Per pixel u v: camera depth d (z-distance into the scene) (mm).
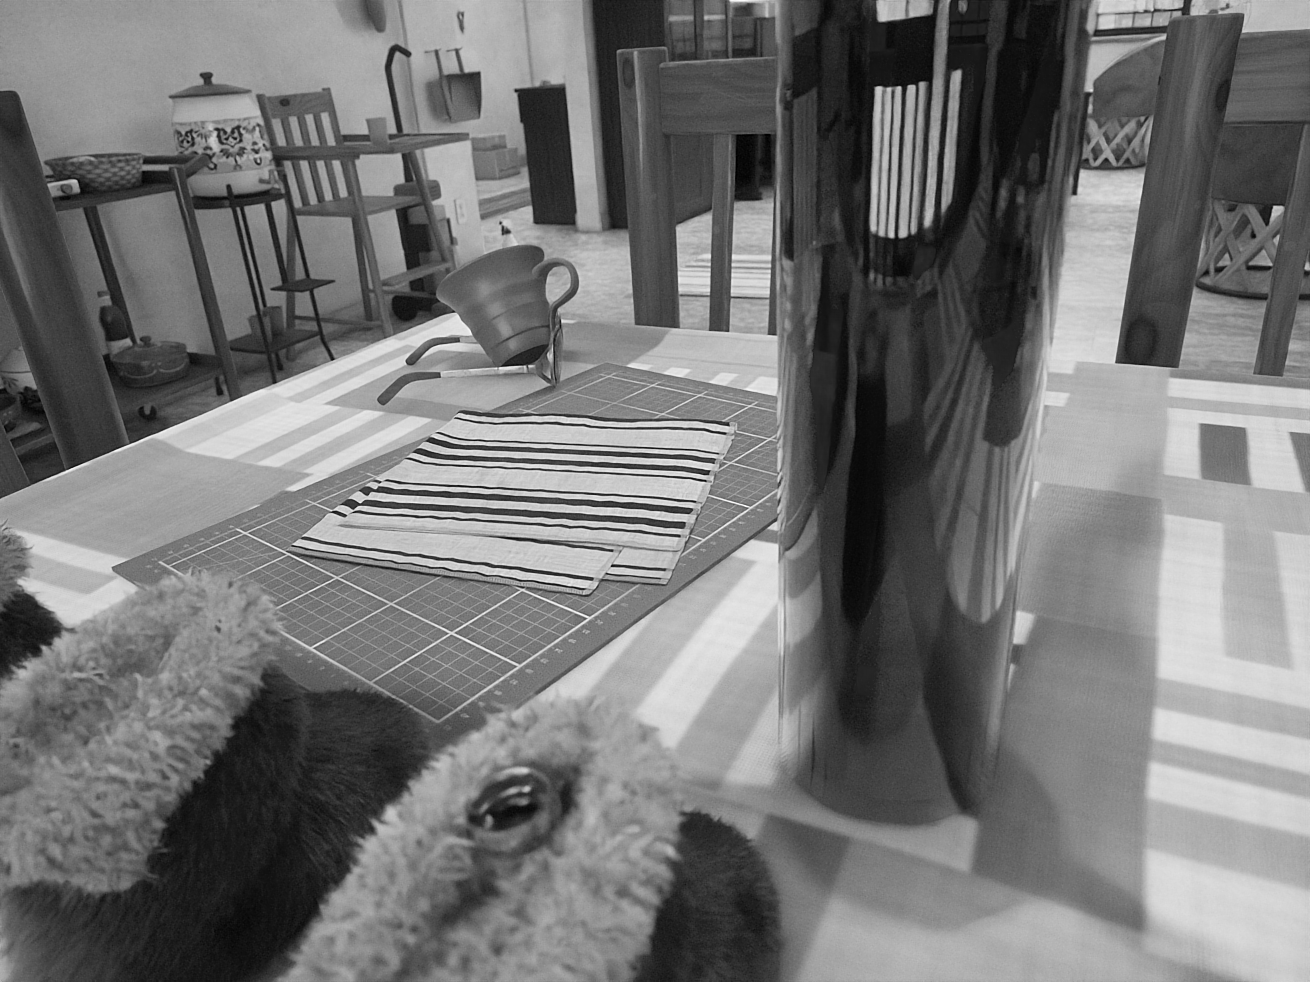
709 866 282
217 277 3390
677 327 1193
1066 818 351
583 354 914
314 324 3813
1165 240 887
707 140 5946
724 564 535
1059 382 768
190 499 658
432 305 4064
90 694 277
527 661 456
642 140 1085
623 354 907
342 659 466
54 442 2928
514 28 8900
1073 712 405
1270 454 624
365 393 845
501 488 627
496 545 560
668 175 1112
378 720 365
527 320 842
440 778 230
